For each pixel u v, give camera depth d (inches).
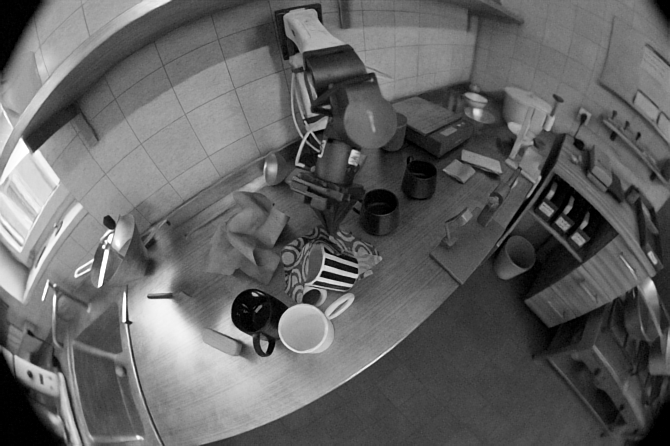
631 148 13.82
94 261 10.63
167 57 11.32
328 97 8.69
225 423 9.25
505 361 33.86
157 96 13.00
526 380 28.84
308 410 32.95
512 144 27.41
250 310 15.06
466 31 29.79
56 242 8.74
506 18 21.12
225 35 13.54
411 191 21.46
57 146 6.16
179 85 13.95
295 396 11.35
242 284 17.34
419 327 43.55
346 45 9.28
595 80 15.47
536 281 39.98
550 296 30.88
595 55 12.39
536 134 28.91
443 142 23.45
